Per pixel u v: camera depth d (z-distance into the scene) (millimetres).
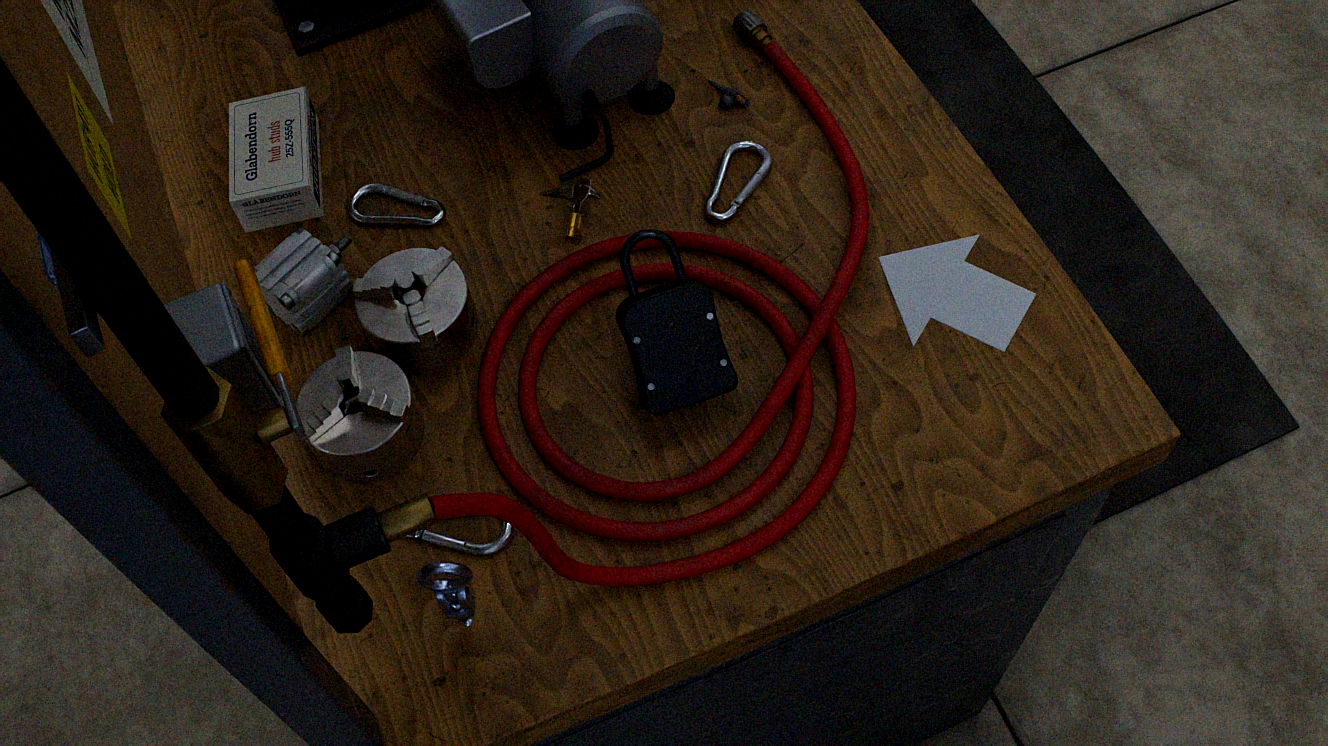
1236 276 2054
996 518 1026
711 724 1265
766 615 1019
